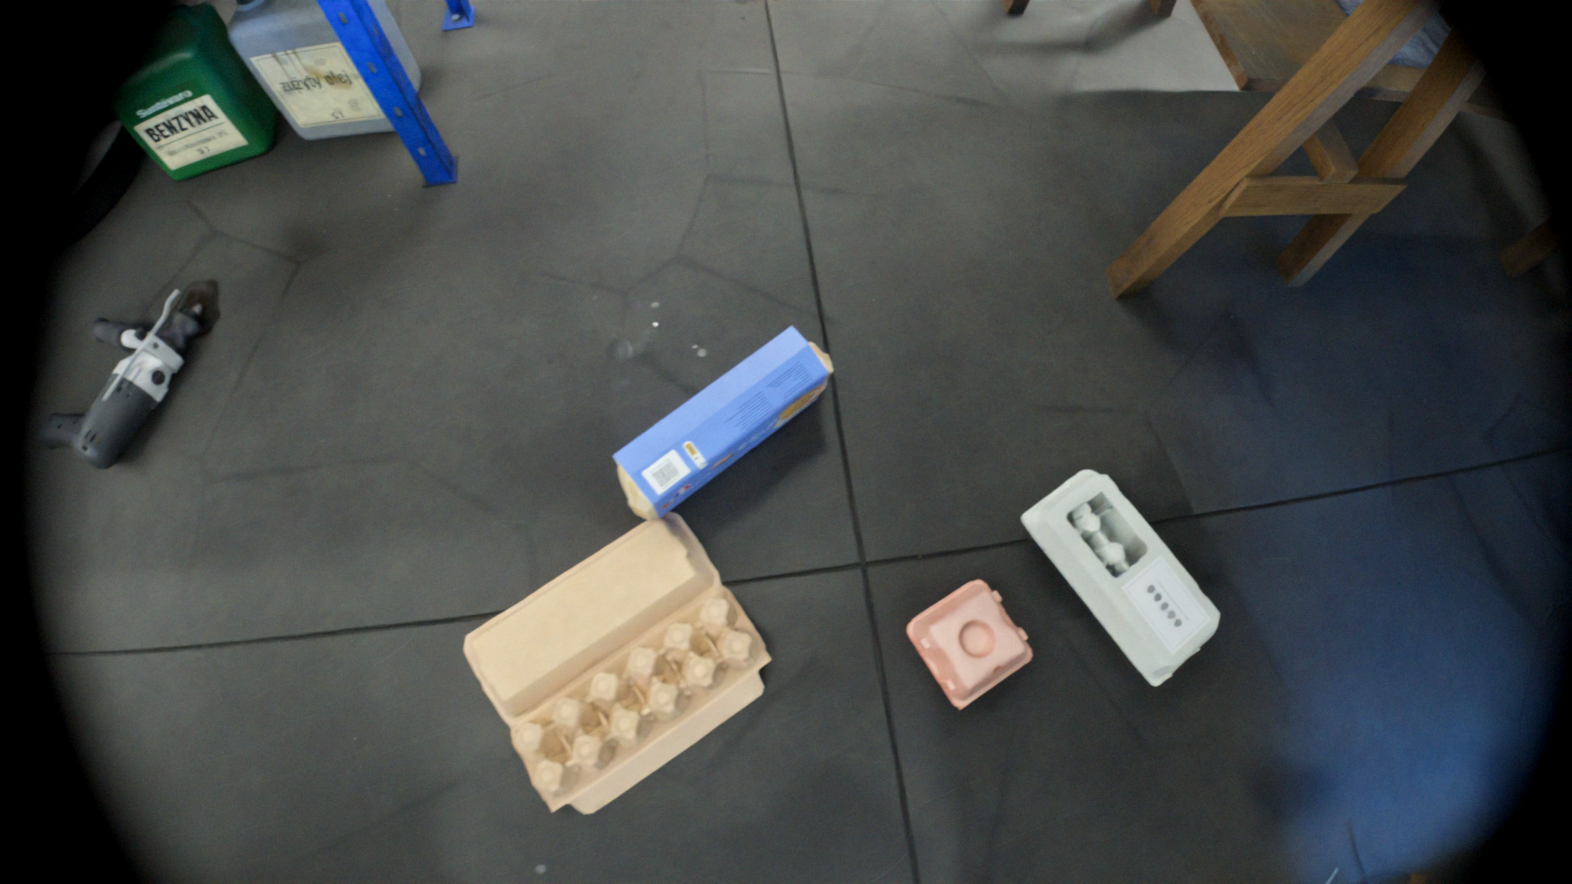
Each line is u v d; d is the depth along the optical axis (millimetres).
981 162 1031
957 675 725
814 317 932
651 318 920
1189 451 894
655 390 887
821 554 829
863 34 1110
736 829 729
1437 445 917
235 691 742
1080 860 731
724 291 938
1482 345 982
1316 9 769
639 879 708
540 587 801
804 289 945
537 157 1000
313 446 843
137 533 793
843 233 977
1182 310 964
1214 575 841
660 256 952
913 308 943
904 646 799
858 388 901
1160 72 1121
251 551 796
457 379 880
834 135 1034
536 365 891
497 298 921
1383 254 1024
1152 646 744
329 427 852
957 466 872
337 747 731
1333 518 873
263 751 723
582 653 750
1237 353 946
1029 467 876
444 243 946
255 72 852
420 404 867
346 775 722
